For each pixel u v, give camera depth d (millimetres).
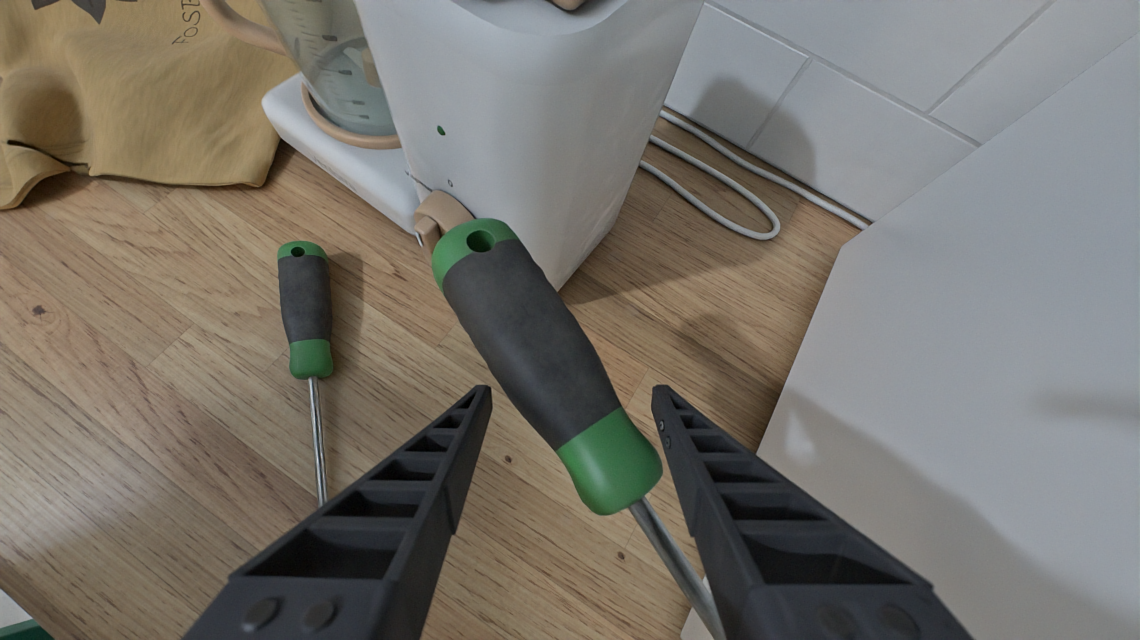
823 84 329
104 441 259
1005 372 152
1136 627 87
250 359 287
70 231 305
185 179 318
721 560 72
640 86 184
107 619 227
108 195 319
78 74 312
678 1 159
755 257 369
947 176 268
